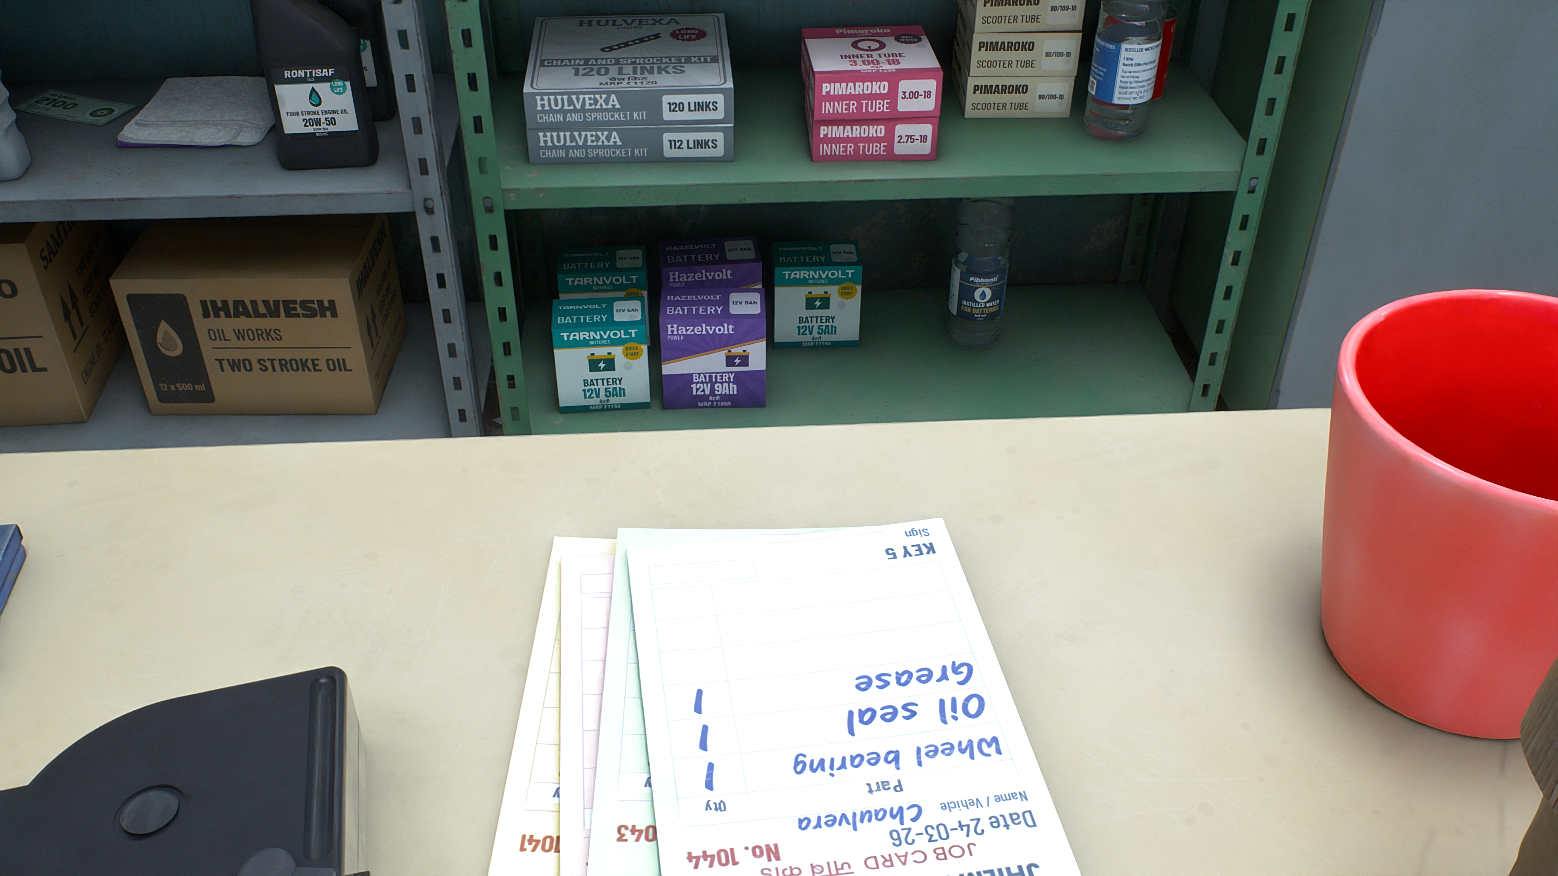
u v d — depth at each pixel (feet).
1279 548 1.550
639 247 6.562
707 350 6.108
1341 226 5.526
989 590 1.494
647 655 1.378
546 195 5.437
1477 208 5.517
